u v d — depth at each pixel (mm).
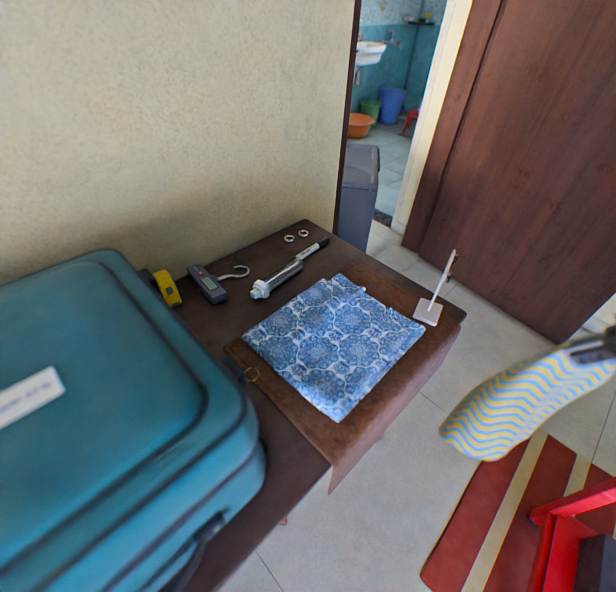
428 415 1283
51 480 235
